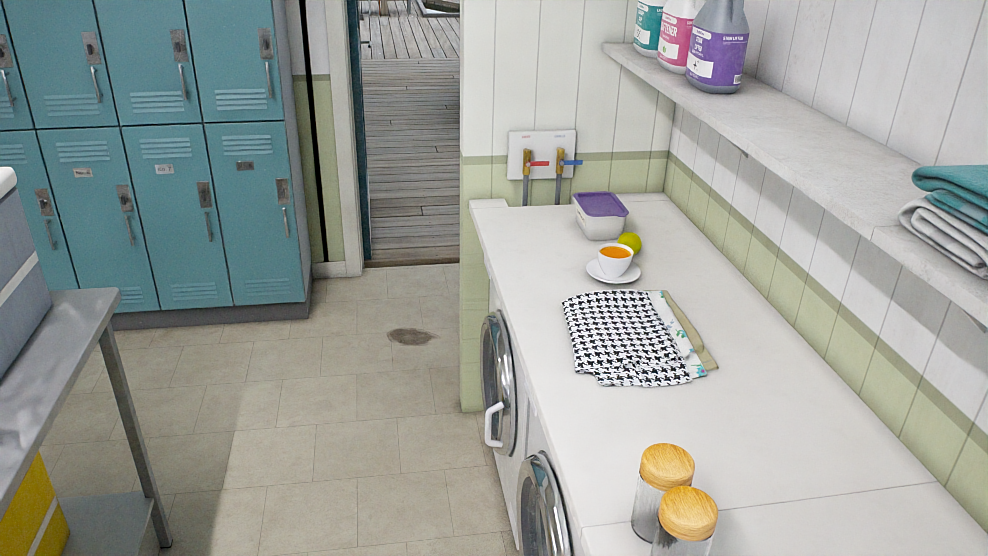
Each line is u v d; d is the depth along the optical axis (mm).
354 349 3183
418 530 2301
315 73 3249
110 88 2715
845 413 1451
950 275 906
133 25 2621
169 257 3081
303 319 3388
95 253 3017
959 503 1238
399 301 3554
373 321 3388
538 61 2205
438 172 5140
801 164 1263
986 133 1140
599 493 1247
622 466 1307
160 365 3039
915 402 1338
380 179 4992
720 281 1932
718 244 2107
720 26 1606
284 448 2617
